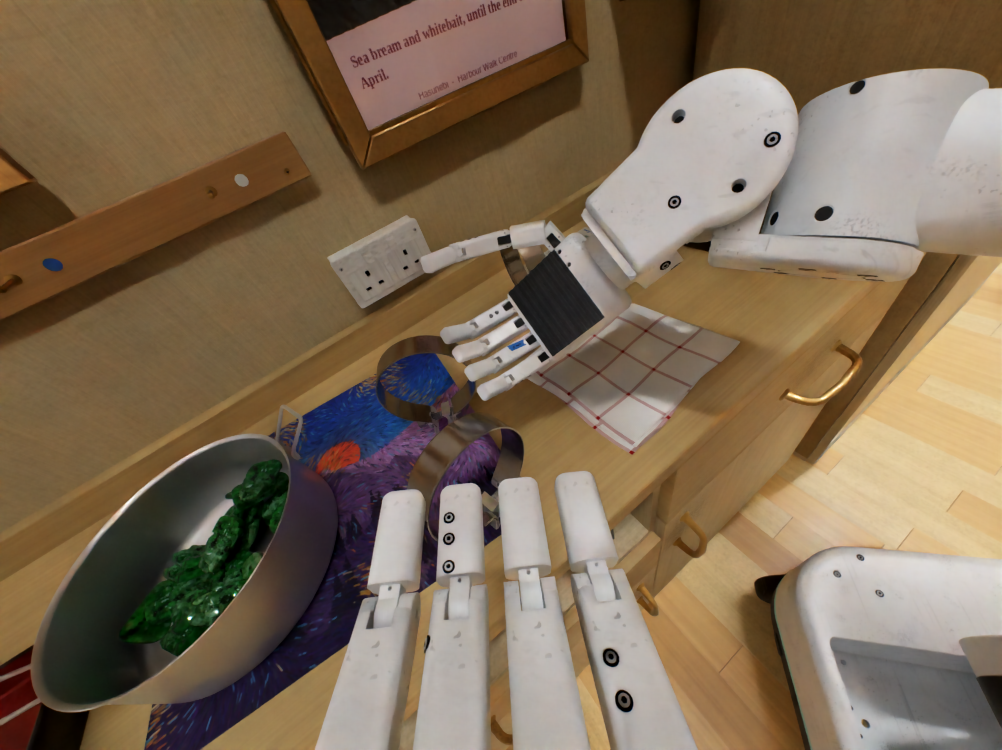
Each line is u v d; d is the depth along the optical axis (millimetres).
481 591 97
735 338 435
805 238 201
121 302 431
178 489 419
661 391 405
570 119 638
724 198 199
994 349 1199
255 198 439
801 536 996
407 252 559
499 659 494
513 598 93
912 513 966
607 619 86
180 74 367
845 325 492
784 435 725
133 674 335
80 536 504
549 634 84
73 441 474
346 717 73
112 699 251
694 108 198
